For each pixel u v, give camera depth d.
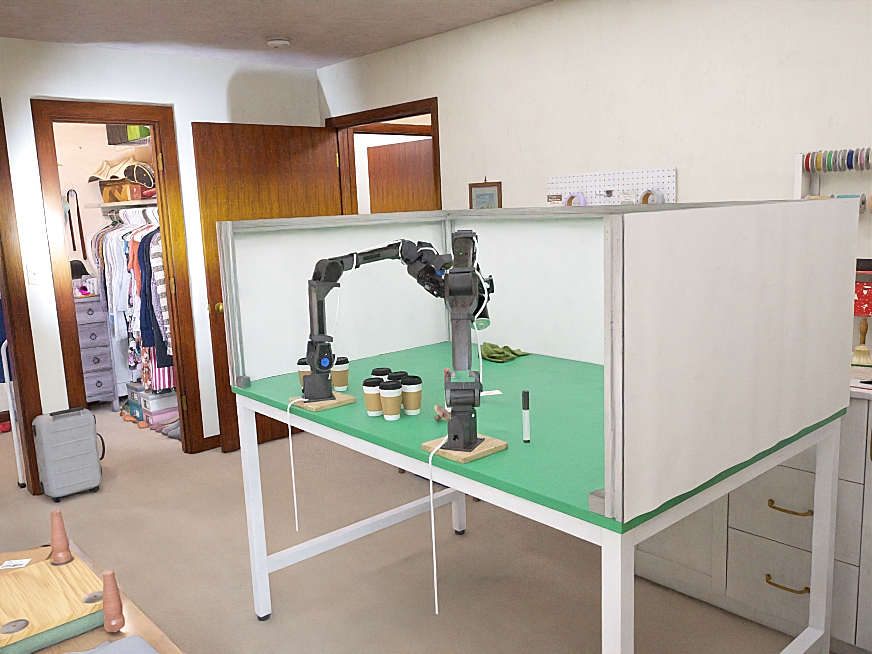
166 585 3.049
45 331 4.062
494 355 2.838
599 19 3.366
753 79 2.895
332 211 5.020
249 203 4.604
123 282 5.289
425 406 2.254
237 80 4.672
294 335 2.786
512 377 2.575
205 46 4.209
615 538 1.427
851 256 1.991
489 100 3.927
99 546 3.436
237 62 4.661
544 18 3.591
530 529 3.425
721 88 2.994
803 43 2.743
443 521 3.550
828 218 1.866
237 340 2.601
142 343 4.899
